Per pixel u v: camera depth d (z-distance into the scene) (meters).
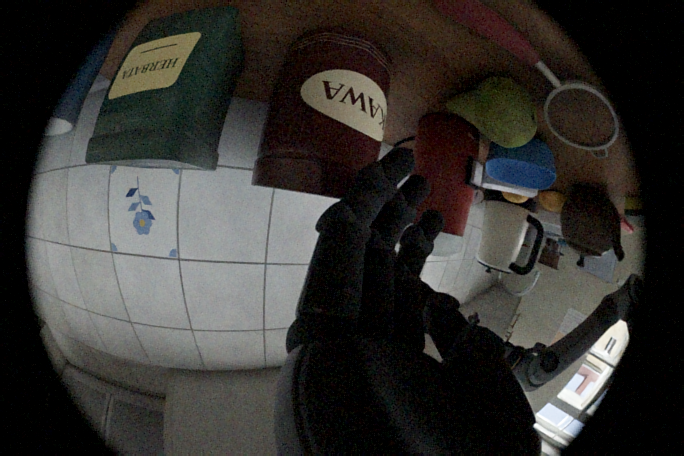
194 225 0.222
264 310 0.313
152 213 0.182
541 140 0.094
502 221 0.350
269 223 0.278
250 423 0.201
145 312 0.198
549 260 0.663
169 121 0.058
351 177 0.107
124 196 0.148
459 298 0.772
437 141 0.170
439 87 0.119
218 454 0.109
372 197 0.070
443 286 0.619
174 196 0.195
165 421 0.112
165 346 0.225
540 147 0.094
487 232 0.401
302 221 0.301
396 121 0.223
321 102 0.088
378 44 0.084
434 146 0.173
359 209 0.068
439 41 0.063
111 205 0.136
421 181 0.086
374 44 0.083
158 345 0.217
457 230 0.180
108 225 0.139
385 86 0.104
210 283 0.253
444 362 0.055
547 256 0.682
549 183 0.116
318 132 0.093
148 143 0.054
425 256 0.092
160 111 0.053
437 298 0.083
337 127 0.094
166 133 0.058
